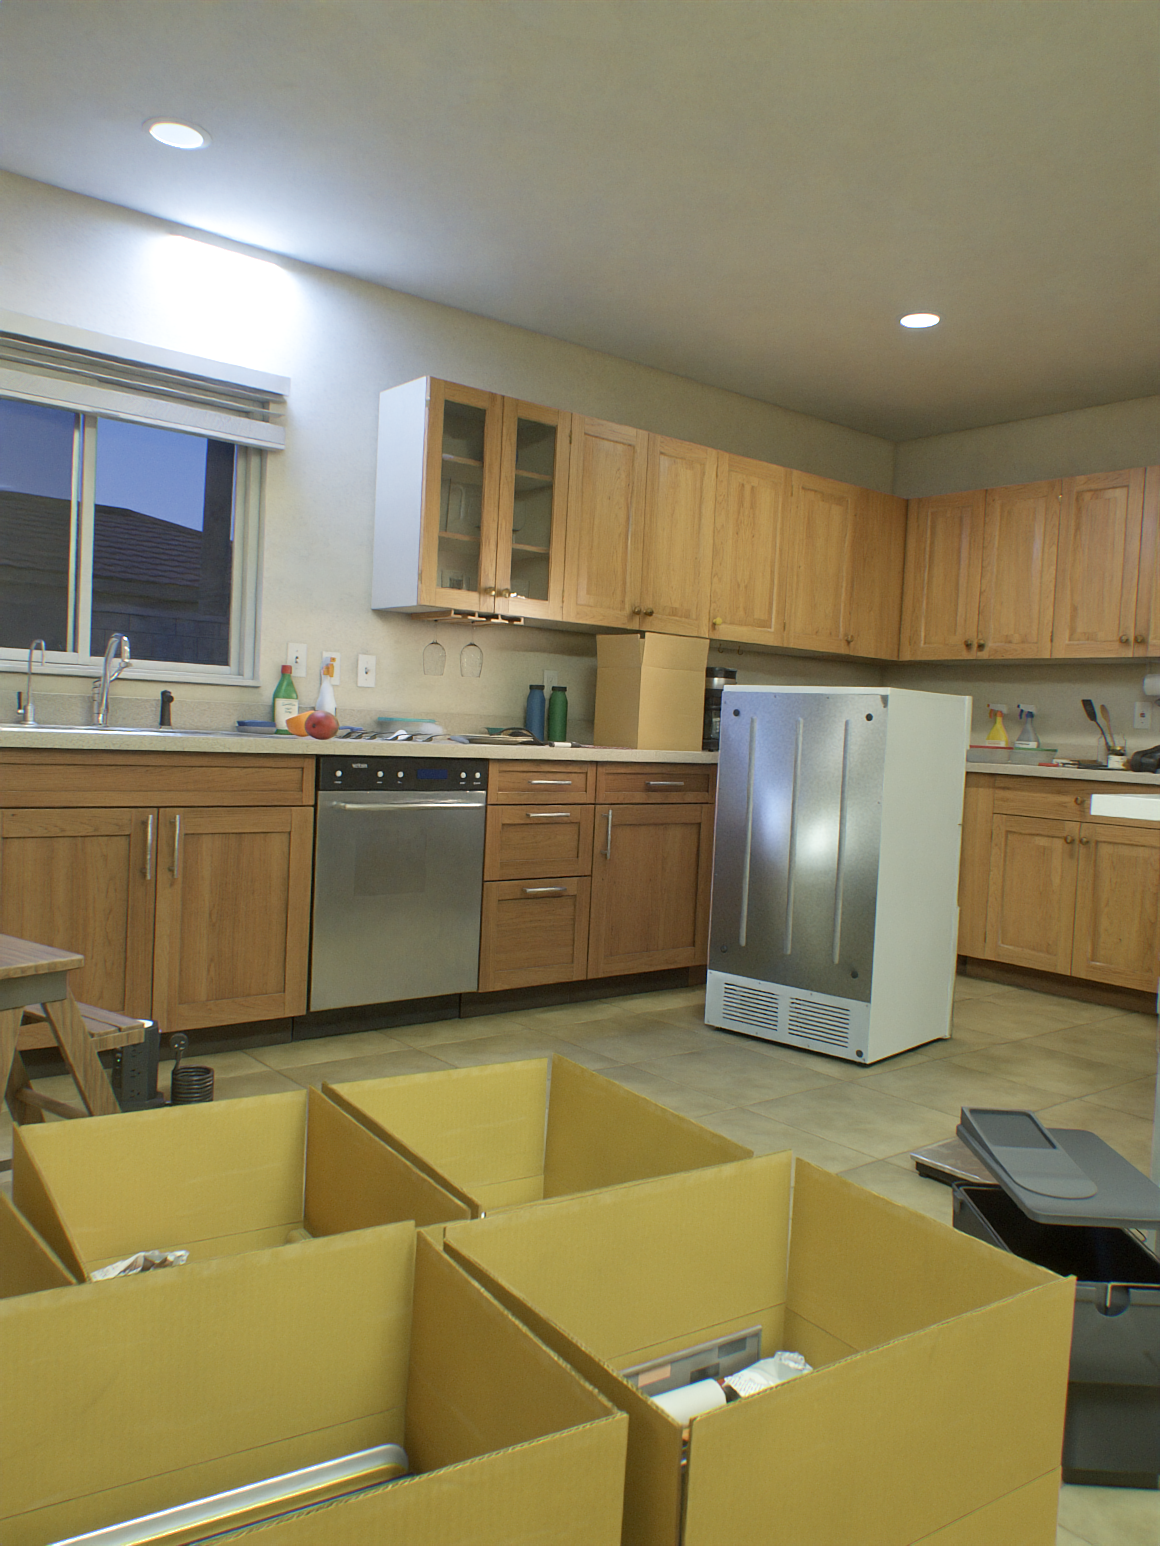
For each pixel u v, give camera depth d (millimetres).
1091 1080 3614
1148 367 4706
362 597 4239
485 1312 1034
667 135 3048
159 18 2636
